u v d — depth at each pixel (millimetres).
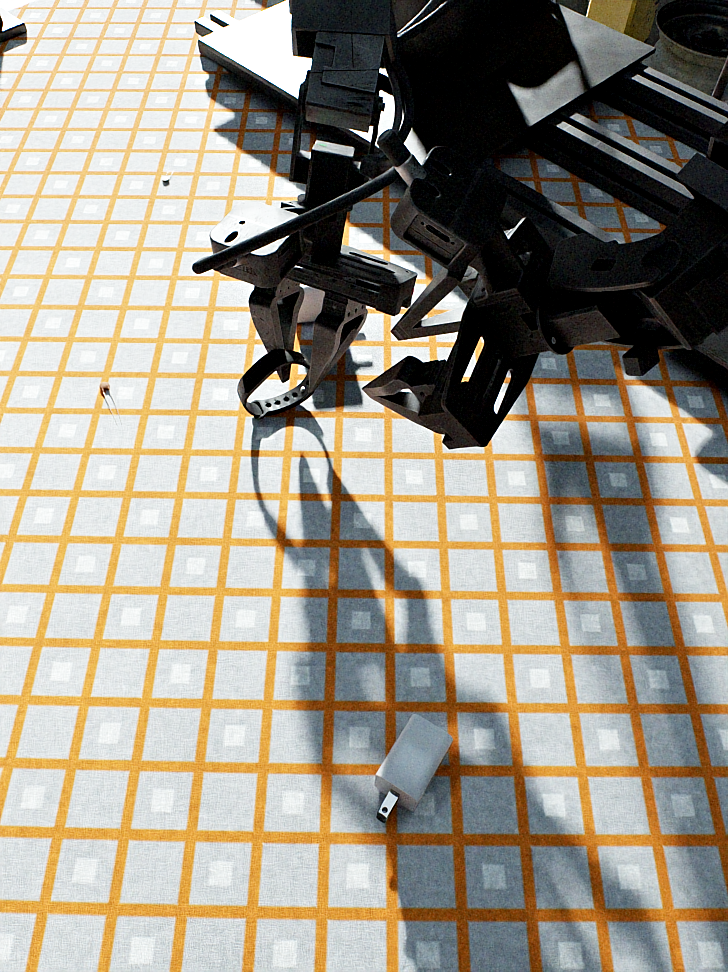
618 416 639
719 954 428
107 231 760
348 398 646
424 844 458
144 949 426
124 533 573
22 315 695
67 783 475
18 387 649
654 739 494
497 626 536
